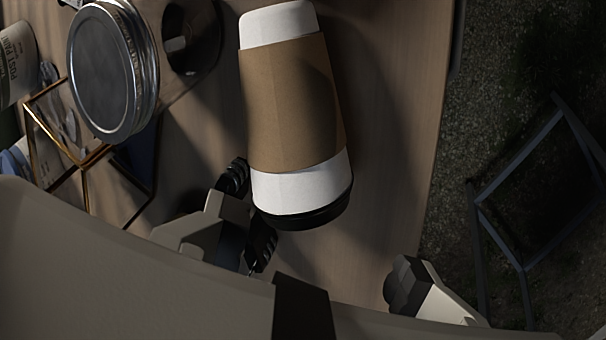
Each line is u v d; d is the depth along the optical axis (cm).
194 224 8.3
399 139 21.3
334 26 19.5
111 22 13.2
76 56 15.1
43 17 27.4
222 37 22.2
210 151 26.9
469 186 107.1
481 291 72.6
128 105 15.1
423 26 17.7
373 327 6.4
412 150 21.3
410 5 17.4
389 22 18.3
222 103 24.5
